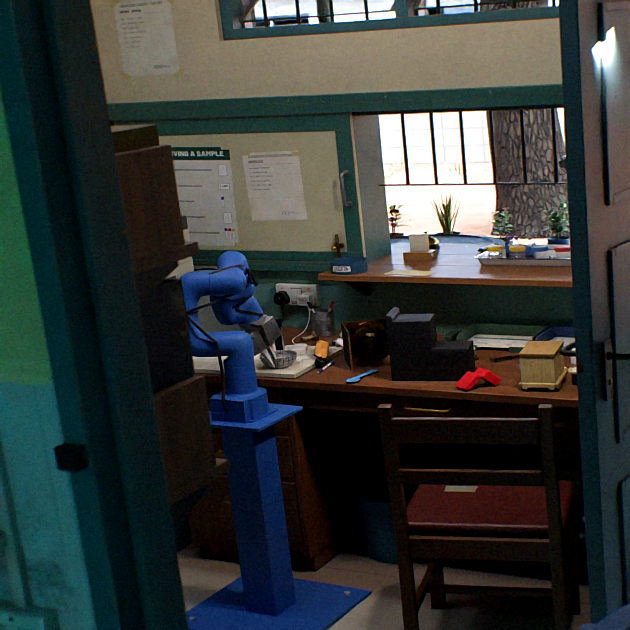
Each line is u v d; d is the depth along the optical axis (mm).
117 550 1521
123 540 1529
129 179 1674
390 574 4057
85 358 1451
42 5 1359
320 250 4377
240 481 3707
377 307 4387
